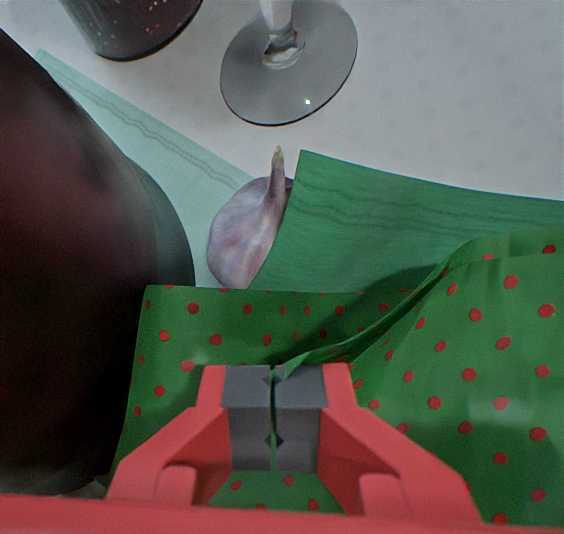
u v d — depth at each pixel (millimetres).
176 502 67
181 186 228
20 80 122
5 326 116
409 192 173
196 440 80
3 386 125
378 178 153
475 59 184
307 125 208
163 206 211
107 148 163
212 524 54
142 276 169
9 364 122
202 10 235
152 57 243
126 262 157
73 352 141
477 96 183
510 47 180
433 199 177
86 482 223
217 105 226
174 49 239
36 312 123
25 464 160
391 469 66
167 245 196
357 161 198
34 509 61
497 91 180
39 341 128
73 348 140
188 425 82
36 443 153
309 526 52
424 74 191
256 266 169
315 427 84
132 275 162
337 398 82
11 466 155
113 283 151
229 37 227
